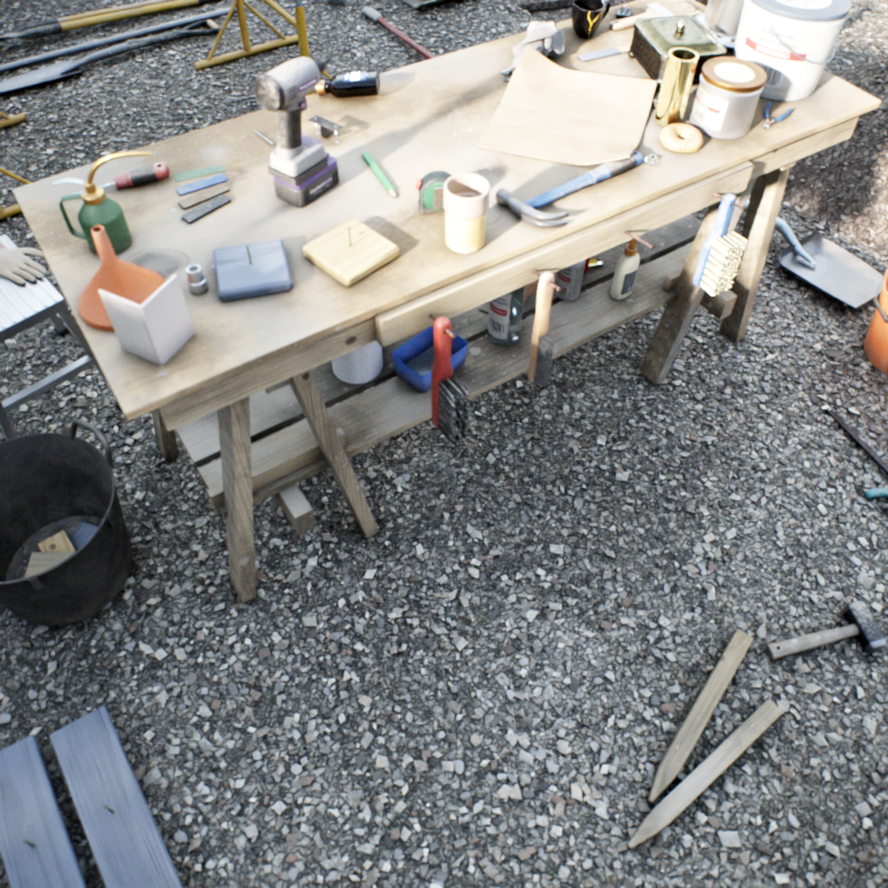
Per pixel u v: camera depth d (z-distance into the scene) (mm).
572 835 1574
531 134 1686
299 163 1459
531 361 1631
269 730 1701
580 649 1826
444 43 3657
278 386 1381
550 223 1482
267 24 3505
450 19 3797
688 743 1653
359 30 3714
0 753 1594
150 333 1206
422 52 3507
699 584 1933
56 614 1776
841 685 1774
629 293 2128
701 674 1791
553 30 1840
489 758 1672
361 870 1534
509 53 1924
